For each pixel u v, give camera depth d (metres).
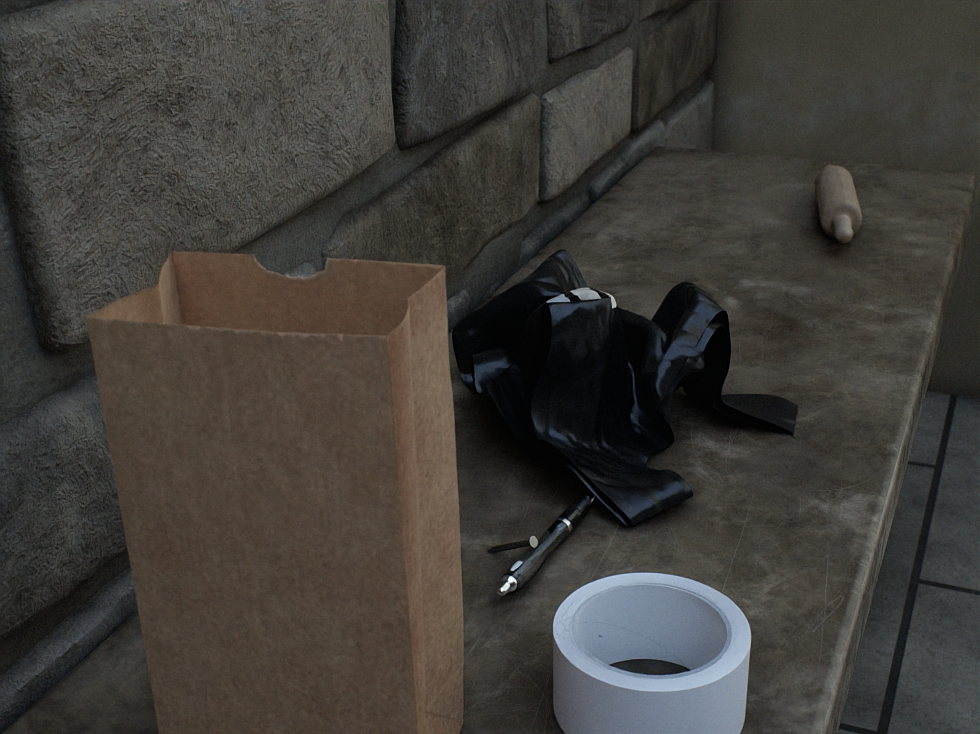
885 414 0.973
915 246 1.310
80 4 0.663
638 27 1.583
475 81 1.132
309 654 0.564
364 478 0.520
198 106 0.762
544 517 0.849
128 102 0.705
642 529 0.833
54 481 0.691
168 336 0.512
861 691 1.386
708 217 1.408
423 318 0.542
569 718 0.649
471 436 0.955
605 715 0.627
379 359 0.496
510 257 1.288
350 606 0.548
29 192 0.649
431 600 0.600
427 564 0.589
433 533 0.587
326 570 0.542
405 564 0.534
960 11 1.807
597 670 0.627
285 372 0.506
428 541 0.585
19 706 0.694
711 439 0.943
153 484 0.544
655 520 0.843
